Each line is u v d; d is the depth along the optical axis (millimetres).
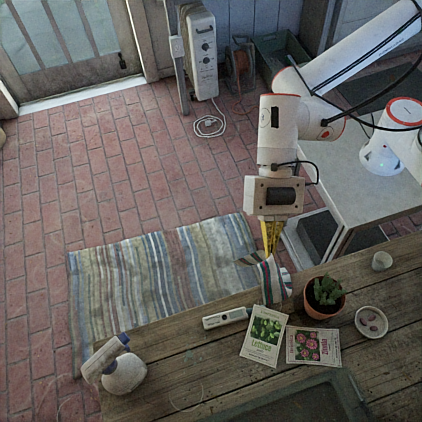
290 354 800
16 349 1701
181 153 2282
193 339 830
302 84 788
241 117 2419
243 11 2457
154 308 1765
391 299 855
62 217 2075
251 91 2536
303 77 792
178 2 1839
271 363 793
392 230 1926
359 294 865
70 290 1832
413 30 748
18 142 2406
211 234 1959
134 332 845
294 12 2586
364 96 2455
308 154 1251
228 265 1862
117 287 1831
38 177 2241
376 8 2239
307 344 807
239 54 2390
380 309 844
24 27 2191
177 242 1944
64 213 2091
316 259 1640
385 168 1163
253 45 2323
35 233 2028
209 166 2216
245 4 2421
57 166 2277
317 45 2359
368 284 877
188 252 1912
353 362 788
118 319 1745
